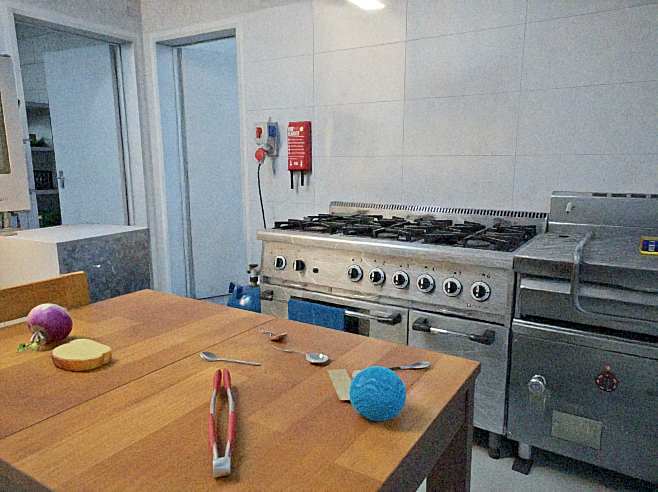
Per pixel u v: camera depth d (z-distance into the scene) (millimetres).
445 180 2621
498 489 1803
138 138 3777
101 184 4015
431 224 2404
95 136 3957
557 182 2333
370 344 1133
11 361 1051
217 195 4117
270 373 982
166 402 869
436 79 2567
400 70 2665
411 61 2624
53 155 4591
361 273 2105
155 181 3886
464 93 2501
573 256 1690
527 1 2292
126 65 3720
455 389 915
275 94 3135
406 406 853
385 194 2824
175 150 3879
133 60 3670
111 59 3751
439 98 2573
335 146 2955
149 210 3889
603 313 1553
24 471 688
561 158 2309
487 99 2446
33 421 814
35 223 3178
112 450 731
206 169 4034
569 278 1637
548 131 2322
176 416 823
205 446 738
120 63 3735
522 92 2357
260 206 3344
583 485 1834
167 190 3849
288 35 3016
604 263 1578
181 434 770
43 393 908
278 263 2326
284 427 787
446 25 2500
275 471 679
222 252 4216
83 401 877
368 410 783
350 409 842
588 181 2265
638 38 2092
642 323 1494
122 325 1266
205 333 1206
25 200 2374
